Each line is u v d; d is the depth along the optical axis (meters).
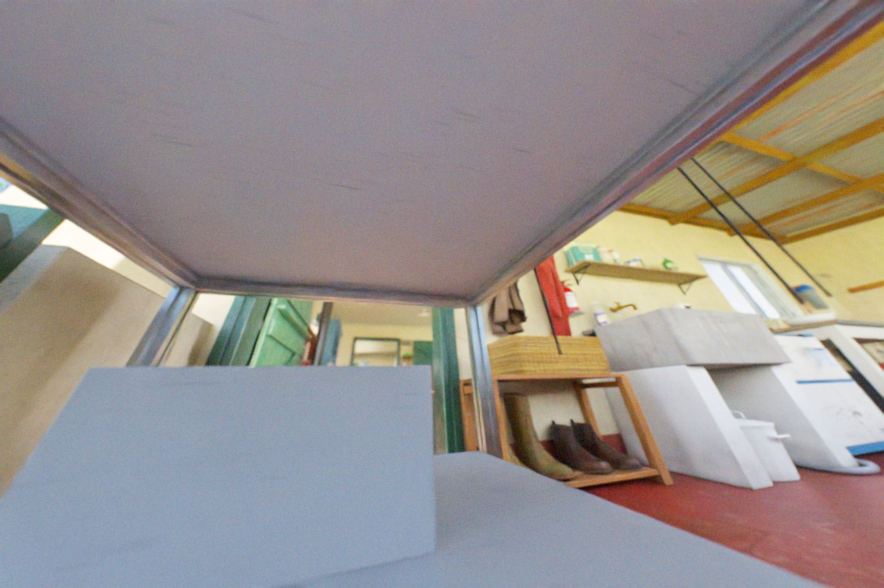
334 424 0.323
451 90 0.337
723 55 0.312
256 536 0.256
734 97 0.319
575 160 0.446
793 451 1.224
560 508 0.384
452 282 0.909
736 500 0.856
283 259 0.721
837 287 3.027
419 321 6.283
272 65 0.305
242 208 0.527
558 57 0.308
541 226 0.621
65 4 0.253
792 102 1.709
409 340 6.430
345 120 0.368
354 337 6.118
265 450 0.292
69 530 0.229
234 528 0.255
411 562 0.271
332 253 0.701
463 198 0.523
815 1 0.265
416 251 0.707
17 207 0.523
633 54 0.308
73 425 0.263
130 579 0.224
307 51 0.294
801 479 1.019
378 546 0.276
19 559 0.215
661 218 2.937
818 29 0.261
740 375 1.422
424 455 0.331
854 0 0.242
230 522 0.257
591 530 0.320
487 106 0.357
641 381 1.342
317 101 0.344
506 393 1.344
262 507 0.268
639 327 1.376
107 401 0.279
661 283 2.288
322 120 0.367
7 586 0.207
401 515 0.294
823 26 0.258
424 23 0.276
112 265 1.279
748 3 0.270
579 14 0.273
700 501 0.859
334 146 0.406
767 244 3.386
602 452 1.146
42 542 0.222
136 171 0.435
